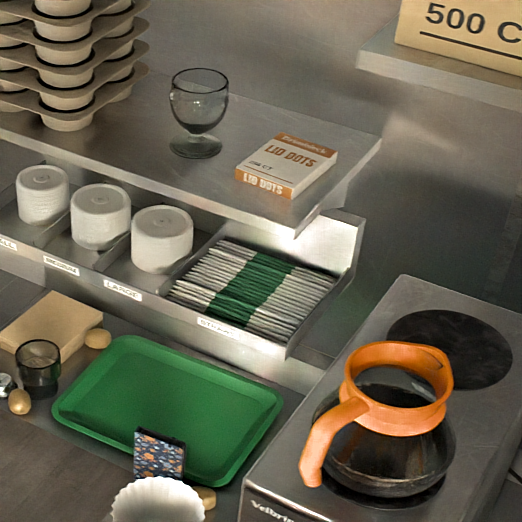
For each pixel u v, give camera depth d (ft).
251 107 5.518
